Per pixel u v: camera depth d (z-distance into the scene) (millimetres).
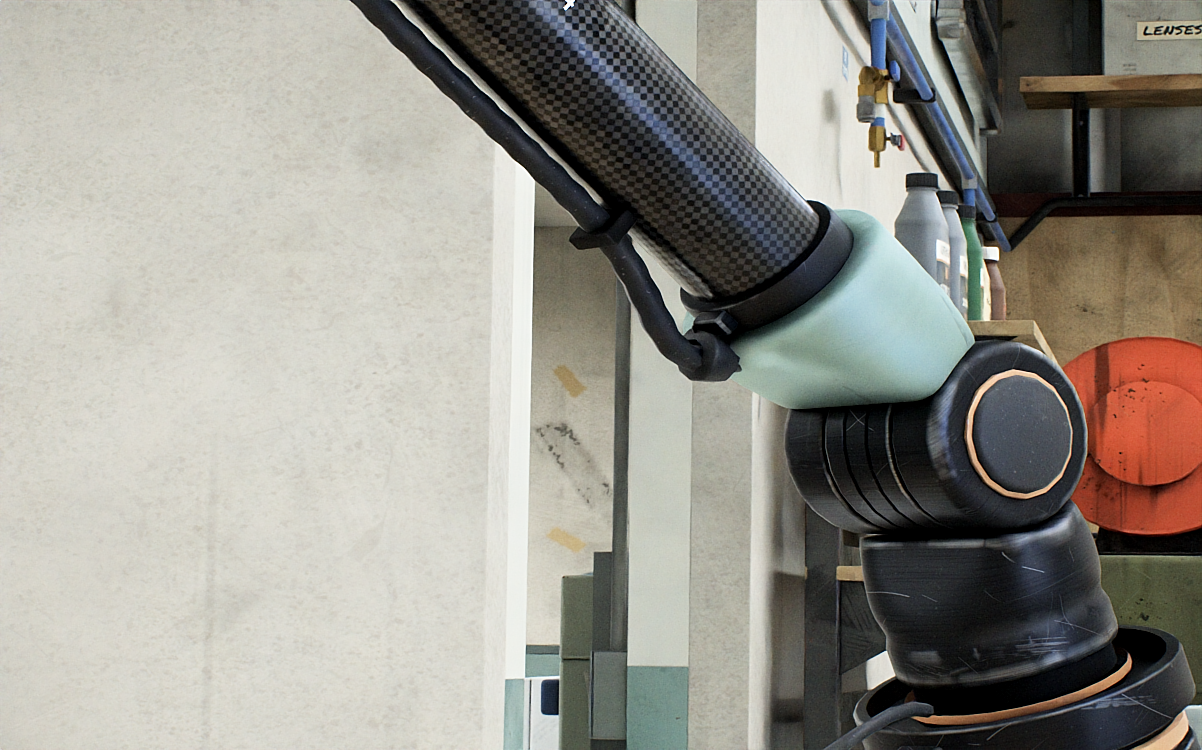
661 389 3649
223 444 2340
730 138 604
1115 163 7438
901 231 3794
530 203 2448
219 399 2345
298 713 2306
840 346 612
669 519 3630
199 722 2319
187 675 2325
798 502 4021
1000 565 634
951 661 641
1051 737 629
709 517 3621
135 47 2389
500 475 2340
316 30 2364
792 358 614
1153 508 5690
